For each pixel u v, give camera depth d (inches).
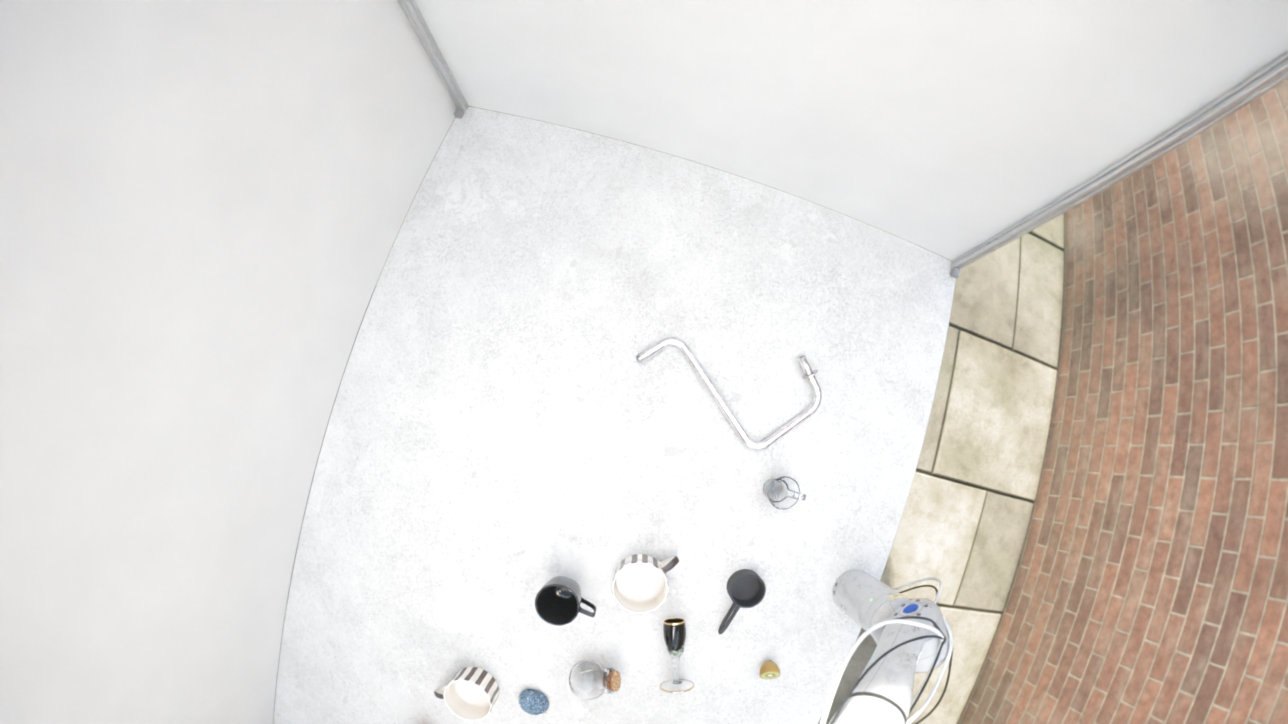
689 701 34.99
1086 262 65.63
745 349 38.89
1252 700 16.47
